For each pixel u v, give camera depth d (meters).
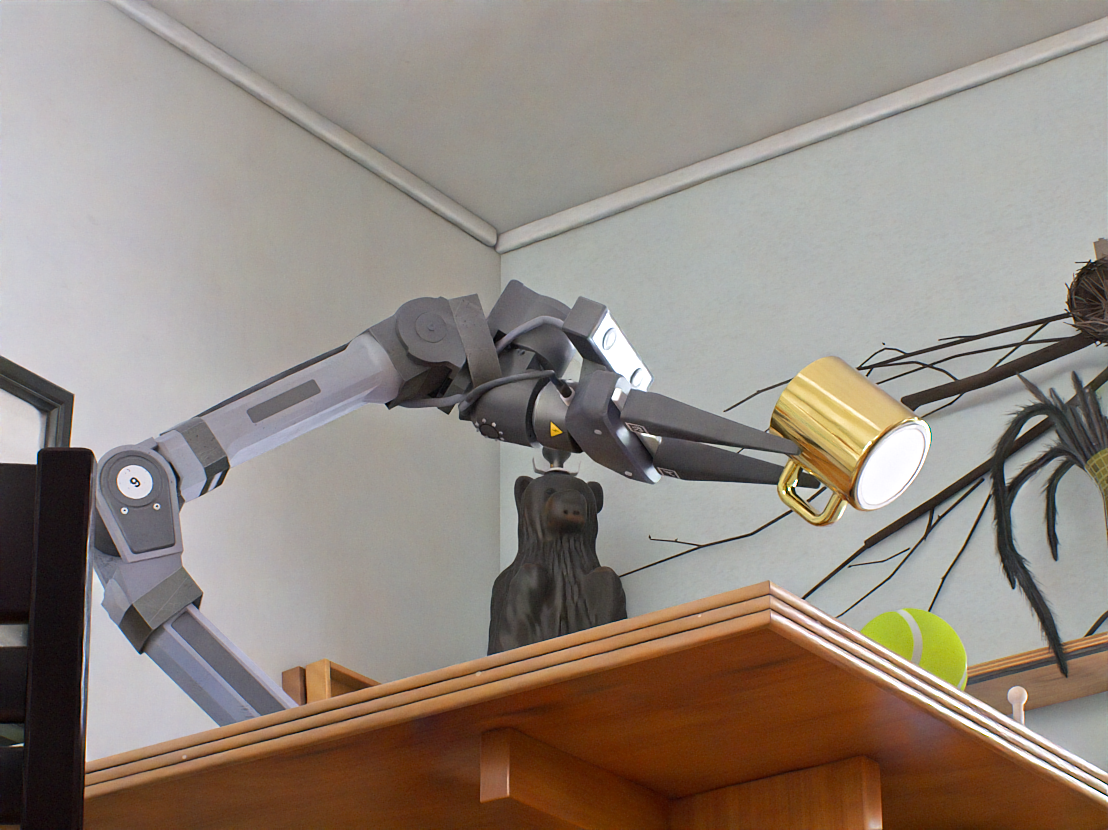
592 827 1.566
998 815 1.676
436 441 3.886
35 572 1.356
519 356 2.293
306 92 3.788
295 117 3.791
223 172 3.655
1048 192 3.612
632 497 3.839
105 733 3.215
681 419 2.187
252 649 3.463
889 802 1.650
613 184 4.009
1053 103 3.654
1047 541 3.440
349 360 2.246
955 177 3.706
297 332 3.697
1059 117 3.641
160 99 3.587
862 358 3.695
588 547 3.617
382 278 3.880
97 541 2.167
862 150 3.811
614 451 2.245
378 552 3.718
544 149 3.924
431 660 3.751
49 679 1.341
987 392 3.564
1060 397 3.499
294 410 2.215
